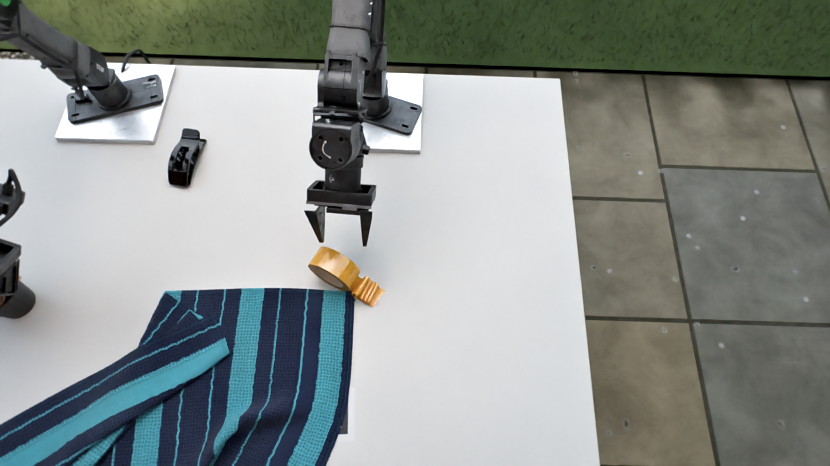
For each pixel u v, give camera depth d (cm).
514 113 113.2
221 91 114.4
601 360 170.4
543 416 87.1
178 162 104.1
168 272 96.6
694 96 216.9
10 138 108.3
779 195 197.7
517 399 88.2
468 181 105.9
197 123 110.7
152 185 104.2
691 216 193.3
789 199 197.0
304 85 115.5
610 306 178.2
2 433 84.3
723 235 190.2
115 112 109.2
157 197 103.1
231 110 112.3
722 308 178.5
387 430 85.7
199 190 103.9
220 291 94.9
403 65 229.2
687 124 210.9
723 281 182.7
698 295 180.4
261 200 103.2
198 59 221.1
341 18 75.4
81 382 87.8
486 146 109.5
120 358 89.9
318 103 78.1
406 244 99.8
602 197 196.2
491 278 97.2
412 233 100.8
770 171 202.5
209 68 117.0
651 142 206.9
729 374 169.2
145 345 89.1
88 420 84.3
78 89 104.1
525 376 89.8
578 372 90.2
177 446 83.9
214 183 104.7
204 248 98.7
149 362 88.0
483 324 93.5
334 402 87.2
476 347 91.7
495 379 89.5
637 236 189.4
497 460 84.1
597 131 208.6
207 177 105.2
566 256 99.3
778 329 175.8
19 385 87.7
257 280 96.2
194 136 105.1
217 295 94.6
